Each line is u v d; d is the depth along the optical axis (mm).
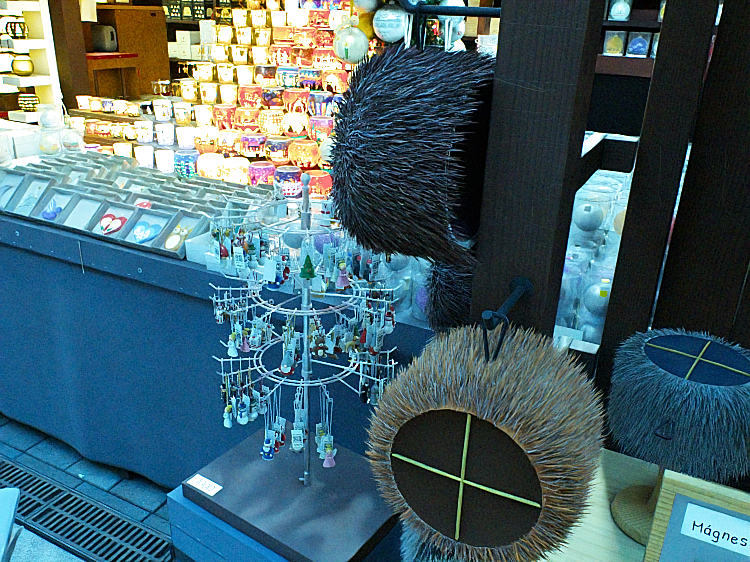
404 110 533
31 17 2838
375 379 1230
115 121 2887
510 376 528
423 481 566
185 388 1953
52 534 2054
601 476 1034
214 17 4689
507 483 525
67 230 1994
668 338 899
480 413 514
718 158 1033
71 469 2338
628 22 2734
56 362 2216
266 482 1422
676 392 788
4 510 1111
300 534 1286
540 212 563
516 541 539
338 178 567
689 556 555
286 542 1266
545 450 502
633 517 925
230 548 1348
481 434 521
